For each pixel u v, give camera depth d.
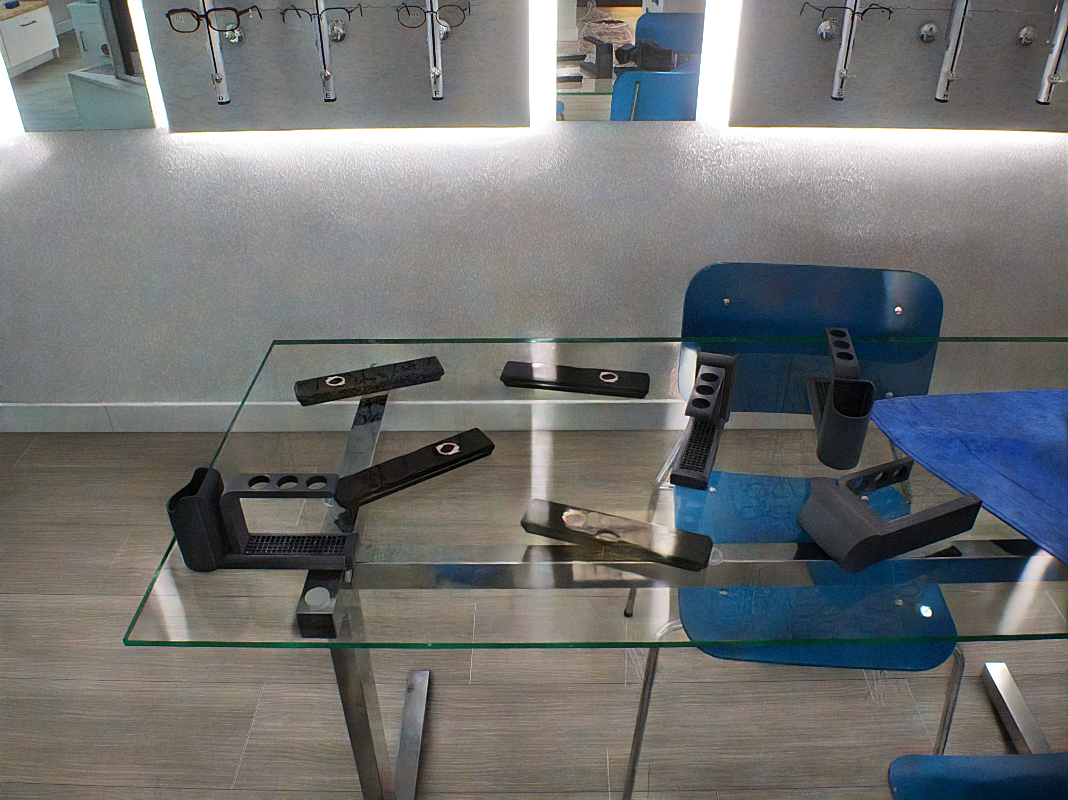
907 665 1.154
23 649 1.725
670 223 2.045
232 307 2.172
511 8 1.691
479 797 1.458
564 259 2.099
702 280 1.340
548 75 1.851
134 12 1.769
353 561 0.892
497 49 1.736
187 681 1.663
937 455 1.049
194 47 1.728
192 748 1.536
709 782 1.478
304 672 1.683
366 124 1.822
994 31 1.706
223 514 0.860
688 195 2.006
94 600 1.843
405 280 2.131
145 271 2.113
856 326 1.351
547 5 1.769
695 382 1.006
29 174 1.968
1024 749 1.483
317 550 0.895
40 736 1.551
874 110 1.802
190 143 1.932
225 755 1.525
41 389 2.313
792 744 1.539
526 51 1.738
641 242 2.073
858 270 1.324
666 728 1.572
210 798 1.453
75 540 2.004
